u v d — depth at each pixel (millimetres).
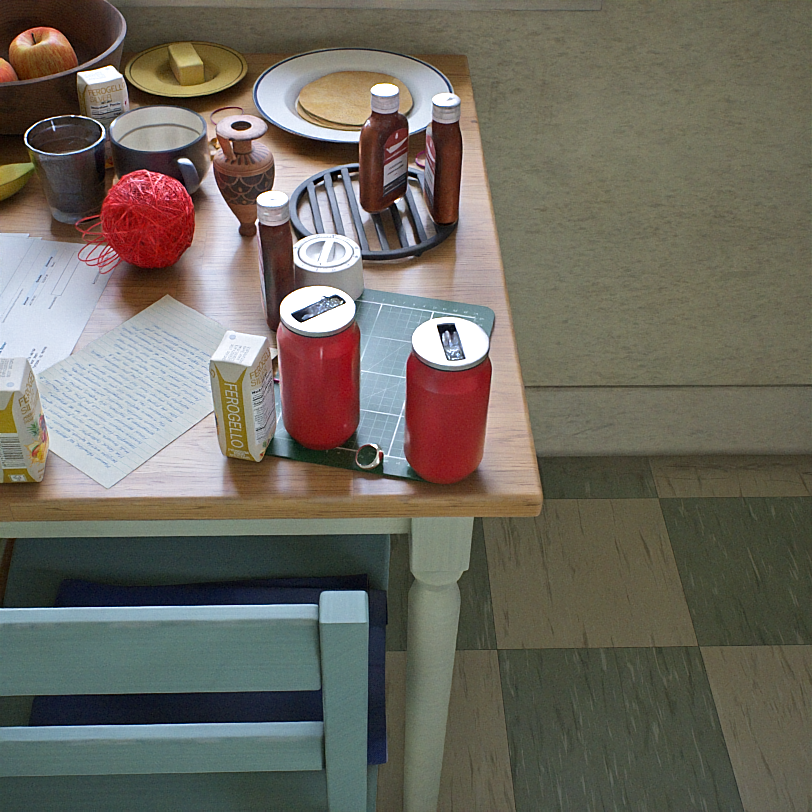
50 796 1048
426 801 1353
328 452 954
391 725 1625
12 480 918
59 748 818
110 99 1224
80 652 719
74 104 1267
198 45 1470
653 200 1703
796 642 1749
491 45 1530
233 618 708
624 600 1800
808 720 1649
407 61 1443
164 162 1178
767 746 1616
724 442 2024
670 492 1974
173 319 1082
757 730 1635
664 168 1667
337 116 1349
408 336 1069
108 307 1094
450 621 1121
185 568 1248
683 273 1795
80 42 1398
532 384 1939
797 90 1591
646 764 1591
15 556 1254
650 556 1867
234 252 1166
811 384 1962
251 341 898
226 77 1410
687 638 1749
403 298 1111
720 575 1842
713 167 1669
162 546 1270
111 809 1041
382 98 1128
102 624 703
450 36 1520
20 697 1124
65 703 1097
